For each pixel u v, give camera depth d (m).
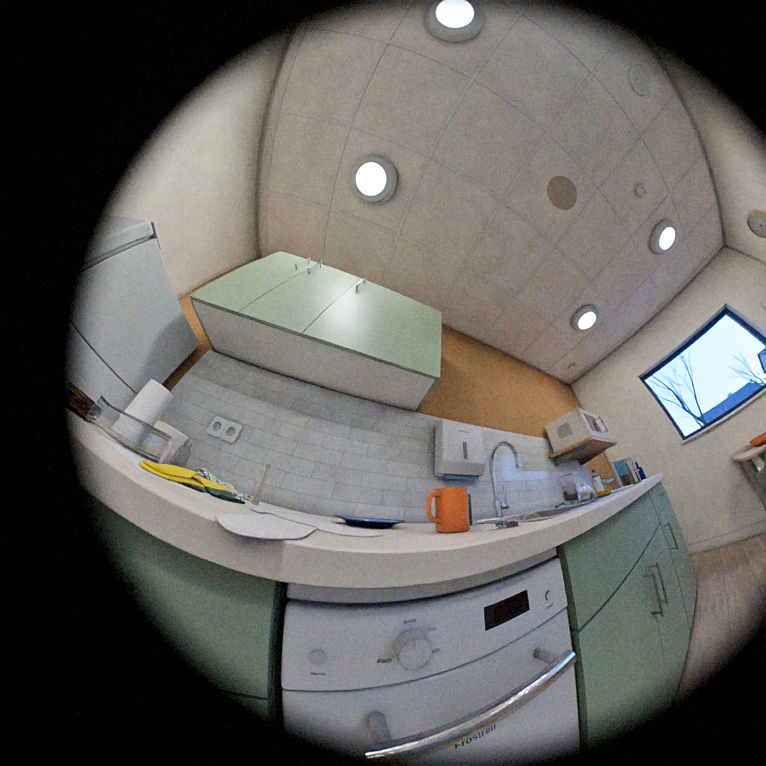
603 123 0.467
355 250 1.184
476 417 1.192
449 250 1.258
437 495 0.336
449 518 0.307
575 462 1.431
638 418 1.642
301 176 0.692
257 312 0.480
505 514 0.821
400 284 1.446
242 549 0.072
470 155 0.759
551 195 0.926
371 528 0.321
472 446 0.879
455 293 1.543
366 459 0.689
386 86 0.377
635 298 1.513
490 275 1.424
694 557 0.598
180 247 0.351
